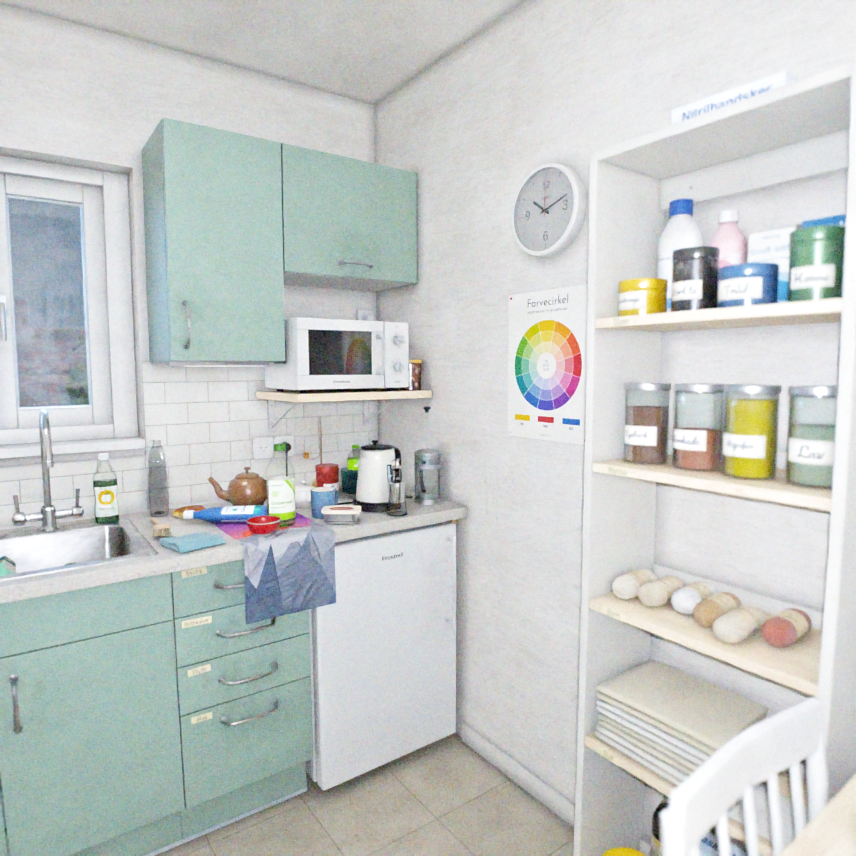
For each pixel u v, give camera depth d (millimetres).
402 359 2206
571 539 1753
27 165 1881
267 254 1951
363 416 2566
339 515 1894
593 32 1583
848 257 909
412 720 2083
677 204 1328
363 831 1780
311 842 1736
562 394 1747
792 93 960
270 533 1761
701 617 1210
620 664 1465
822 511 1201
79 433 2026
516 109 1832
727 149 1210
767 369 1275
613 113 1549
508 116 1862
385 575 1972
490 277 1974
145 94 1989
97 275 2051
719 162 1288
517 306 1876
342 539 1852
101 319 2068
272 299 1972
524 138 1812
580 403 1695
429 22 1885
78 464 1950
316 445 2447
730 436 1139
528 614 1917
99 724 1517
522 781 1965
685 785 724
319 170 2034
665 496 1493
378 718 1997
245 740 1754
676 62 1398
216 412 2202
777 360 1257
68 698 1472
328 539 1816
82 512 1858
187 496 2162
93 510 1985
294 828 1791
